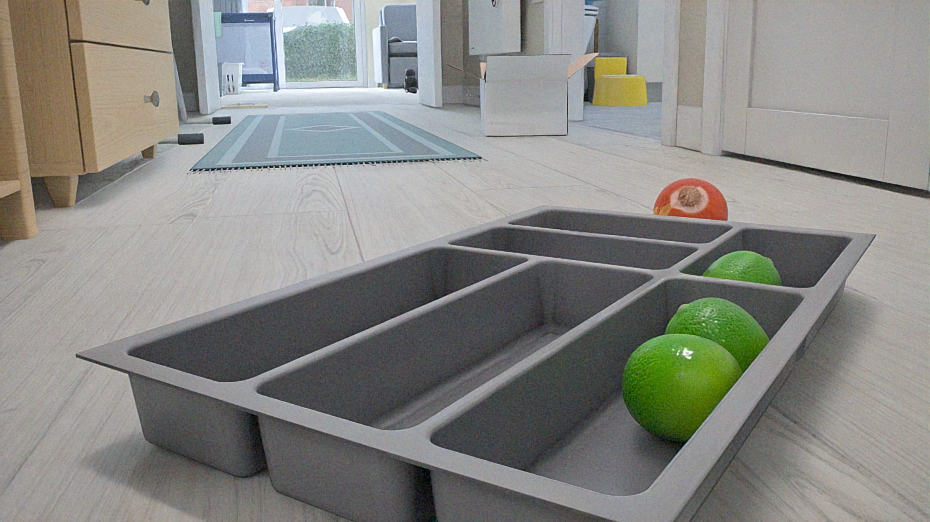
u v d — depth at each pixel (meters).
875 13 1.178
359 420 0.406
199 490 0.362
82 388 0.482
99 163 1.129
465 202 1.128
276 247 0.862
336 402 0.392
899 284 0.676
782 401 0.446
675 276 0.514
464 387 0.470
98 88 1.146
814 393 0.456
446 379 0.469
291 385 0.367
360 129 2.464
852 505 0.339
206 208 1.119
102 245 0.888
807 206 1.052
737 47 1.553
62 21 1.068
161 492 0.360
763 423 0.419
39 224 1.023
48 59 1.075
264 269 0.767
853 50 1.232
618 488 0.354
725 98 1.611
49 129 1.095
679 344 0.378
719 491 0.353
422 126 2.627
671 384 0.367
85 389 0.480
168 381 0.353
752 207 1.051
